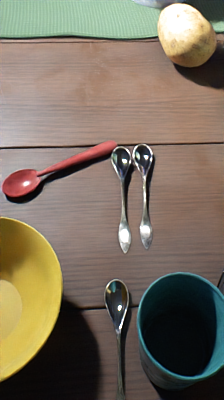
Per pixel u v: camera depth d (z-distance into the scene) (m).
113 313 0.430
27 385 0.393
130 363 0.407
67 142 0.557
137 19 0.709
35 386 0.393
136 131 0.572
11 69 0.633
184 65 0.623
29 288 0.432
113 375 0.400
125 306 0.433
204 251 0.475
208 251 0.476
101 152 0.541
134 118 0.585
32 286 0.431
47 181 0.521
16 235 0.436
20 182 0.516
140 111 0.593
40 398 0.387
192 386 0.397
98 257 0.467
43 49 0.661
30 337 0.398
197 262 0.468
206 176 0.534
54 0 0.731
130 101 0.603
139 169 0.528
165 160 0.546
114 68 0.642
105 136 0.565
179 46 0.603
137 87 0.620
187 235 0.486
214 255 0.473
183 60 0.613
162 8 0.730
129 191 0.517
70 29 0.683
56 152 0.547
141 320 0.358
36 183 0.510
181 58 0.611
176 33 0.604
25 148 0.552
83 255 0.467
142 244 0.477
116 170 0.527
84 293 0.443
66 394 0.390
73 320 0.427
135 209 0.503
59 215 0.495
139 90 0.617
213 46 0.615
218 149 0.559
